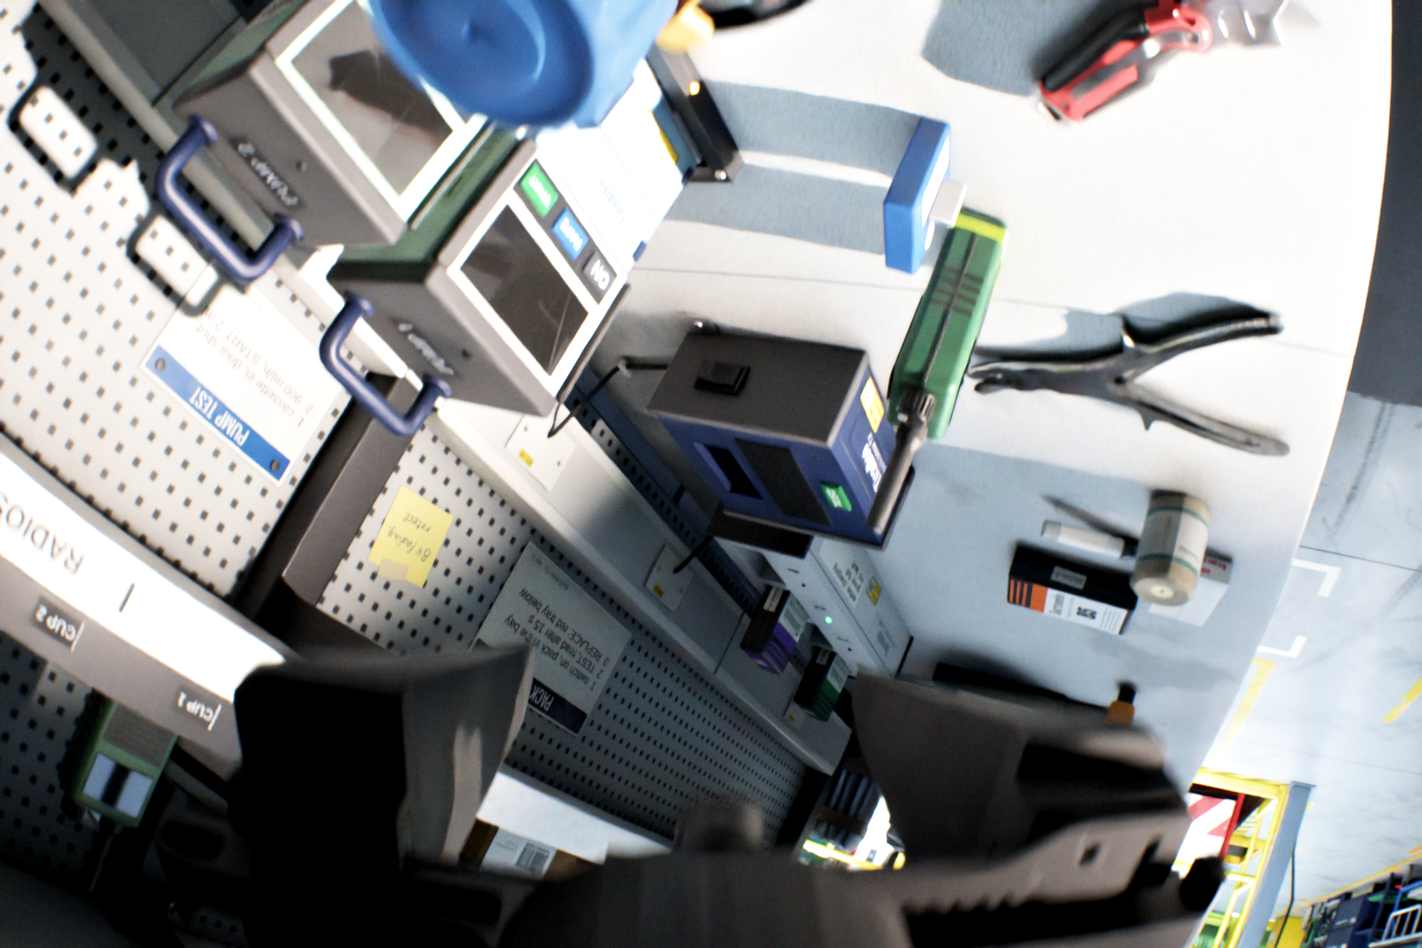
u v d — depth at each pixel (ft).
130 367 1.817
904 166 1.387
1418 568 5.743
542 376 1.491
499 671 0.545
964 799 0.452
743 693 4.228
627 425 3.762
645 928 0.272
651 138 1.600
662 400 2.362
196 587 1.823
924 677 4.378
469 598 2.911
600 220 1.534
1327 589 6.852
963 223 1.561
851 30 1.349
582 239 1.496
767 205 1.866
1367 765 9.717
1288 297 1.312
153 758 1.396
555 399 1.514
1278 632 8.014
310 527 2.209
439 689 0.443
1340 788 11.002
